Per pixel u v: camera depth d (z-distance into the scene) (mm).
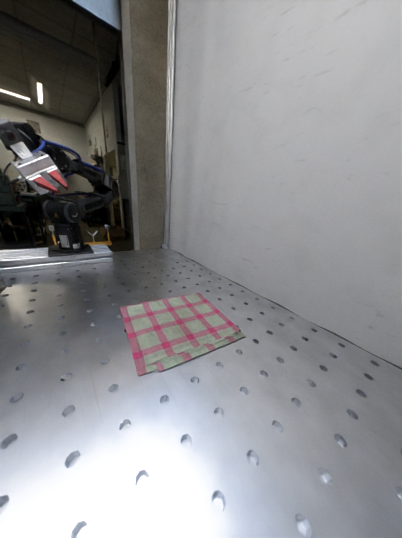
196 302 441
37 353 270
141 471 166
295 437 200
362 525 147
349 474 176
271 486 163
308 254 397
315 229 377
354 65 289
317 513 151
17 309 360
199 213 674
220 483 162
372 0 262
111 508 144
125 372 254
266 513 149
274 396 242
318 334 376
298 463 180
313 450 191
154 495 152
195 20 523
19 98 4383
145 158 1426
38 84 3634
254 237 501
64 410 206
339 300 365
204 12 489
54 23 2282
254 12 388
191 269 663
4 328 310
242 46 423
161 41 1202
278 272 463
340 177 328
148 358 276
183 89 616
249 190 483
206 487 159
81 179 6169
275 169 419
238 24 421
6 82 3739
